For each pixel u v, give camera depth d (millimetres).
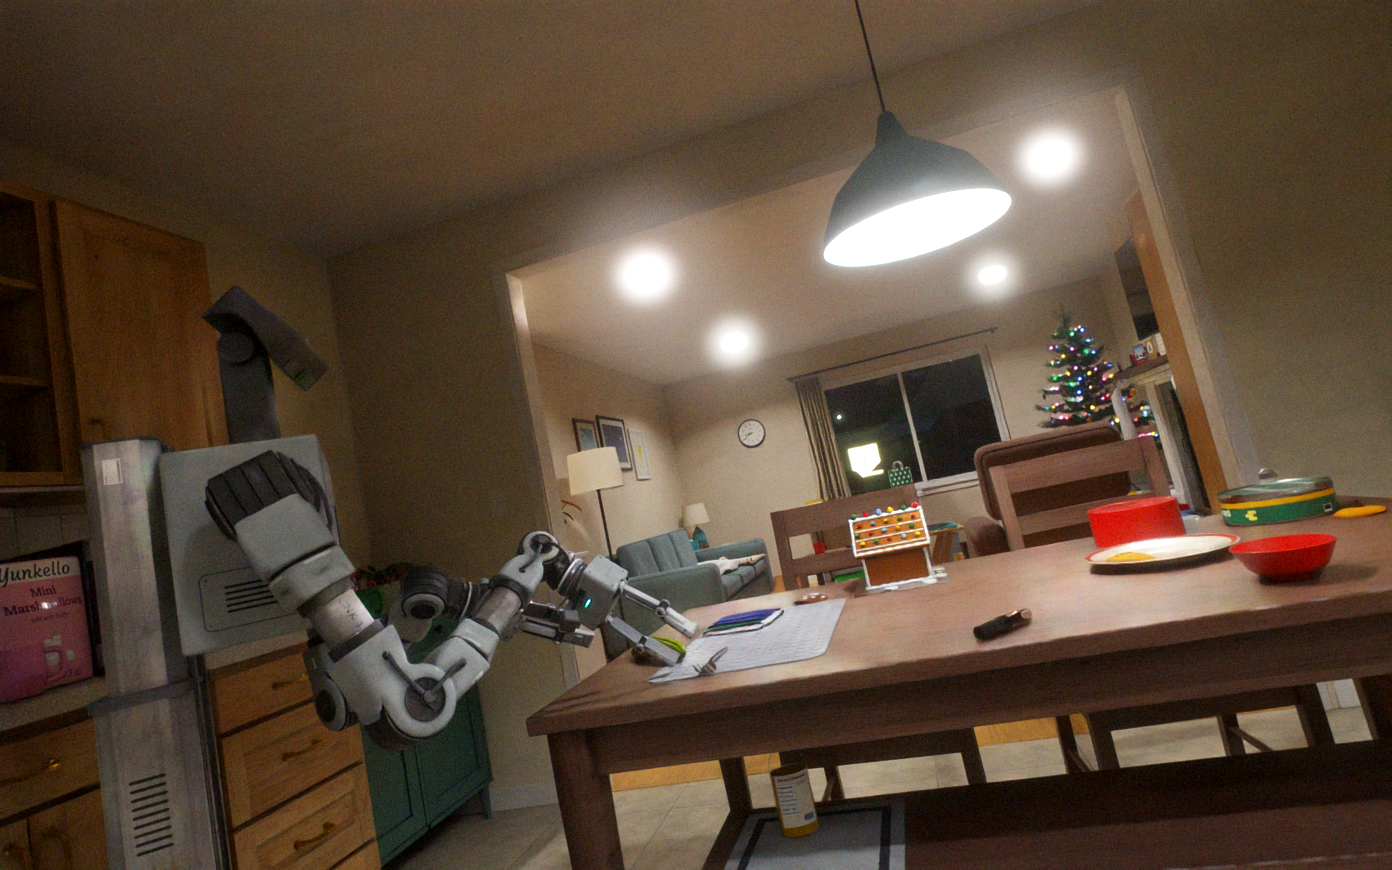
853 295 6092
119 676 995
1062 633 963
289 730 1850
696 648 1382
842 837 1181
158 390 2060
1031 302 7505
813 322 6787
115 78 1994
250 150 2436
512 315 3103
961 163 1326
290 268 3119
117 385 1952
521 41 2186
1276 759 1140
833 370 7953
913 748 1625
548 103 2524
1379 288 2351
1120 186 4719
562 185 3084
